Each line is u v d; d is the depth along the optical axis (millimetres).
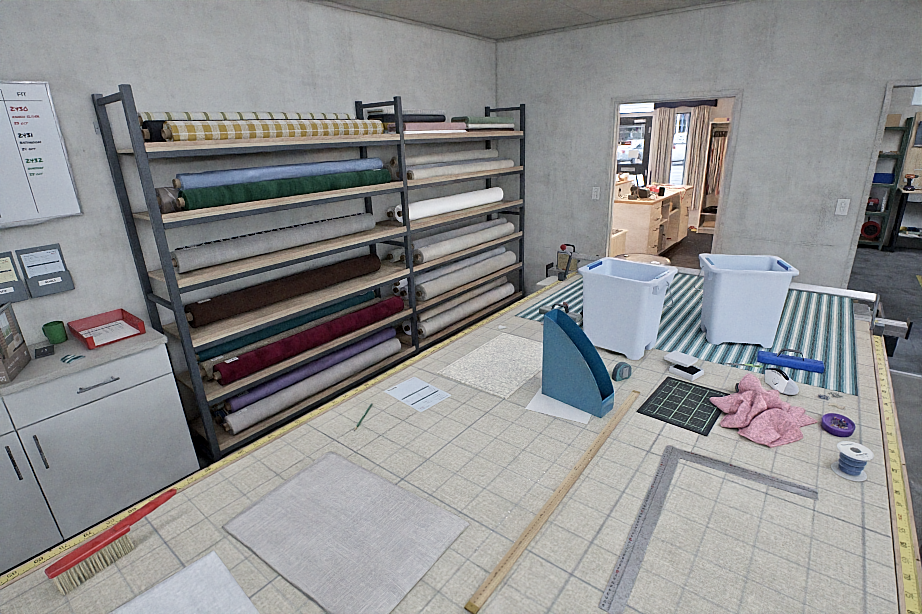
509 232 4698
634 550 1013
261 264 2643
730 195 3762
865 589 893
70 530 2096
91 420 2093
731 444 1344
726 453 1308
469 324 4393
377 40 3527
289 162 3151
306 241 3056
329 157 3392
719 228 3875
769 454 1294
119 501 2246
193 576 985
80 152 2251
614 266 2059
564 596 919
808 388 1613
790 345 1937
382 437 1443
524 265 5212
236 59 2752
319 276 3186
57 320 2301
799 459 1268
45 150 2134
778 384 1596
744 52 3426
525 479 1244
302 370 3143
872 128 3099
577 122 4376
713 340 1971
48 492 2004
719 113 7994
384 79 3651
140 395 2242
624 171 9310
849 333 2024
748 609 872
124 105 2003
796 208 3507
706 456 1297
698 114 8081
